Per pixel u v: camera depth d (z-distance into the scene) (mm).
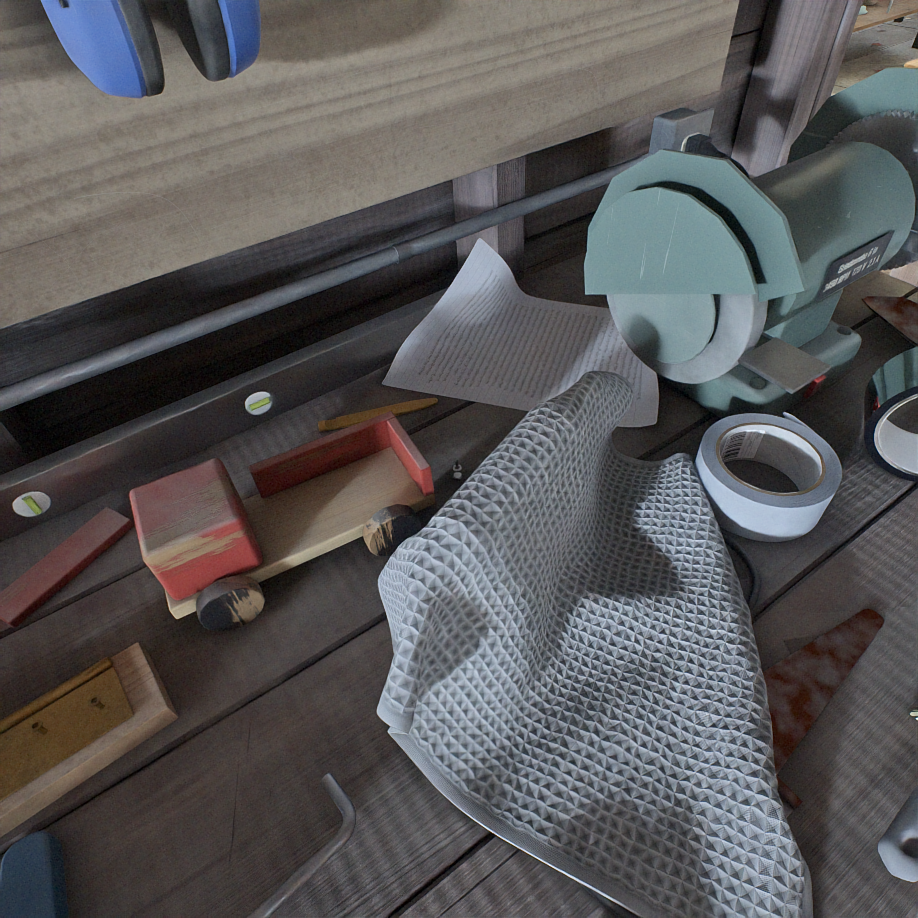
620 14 653
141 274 530
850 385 631
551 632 438
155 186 497
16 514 538
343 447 524
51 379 534
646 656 433
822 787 377
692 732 395
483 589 367
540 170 860
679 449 581
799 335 572
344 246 753
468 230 697
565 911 341
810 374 430
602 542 501
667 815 368
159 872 364
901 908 334
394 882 354
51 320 614
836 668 426
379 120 571
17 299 488
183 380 733
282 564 474
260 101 505
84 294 514
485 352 702
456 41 569
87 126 450
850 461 559
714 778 374
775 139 996
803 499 475
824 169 500
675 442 588
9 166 437
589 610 450
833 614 456
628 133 915
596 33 649
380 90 555
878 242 509
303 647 460
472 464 582
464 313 715
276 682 444
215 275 682
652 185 465
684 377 517
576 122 703
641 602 452
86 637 475
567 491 423
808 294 492
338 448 521
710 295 442
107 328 649
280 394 631
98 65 367
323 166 566
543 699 418
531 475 379
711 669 416
